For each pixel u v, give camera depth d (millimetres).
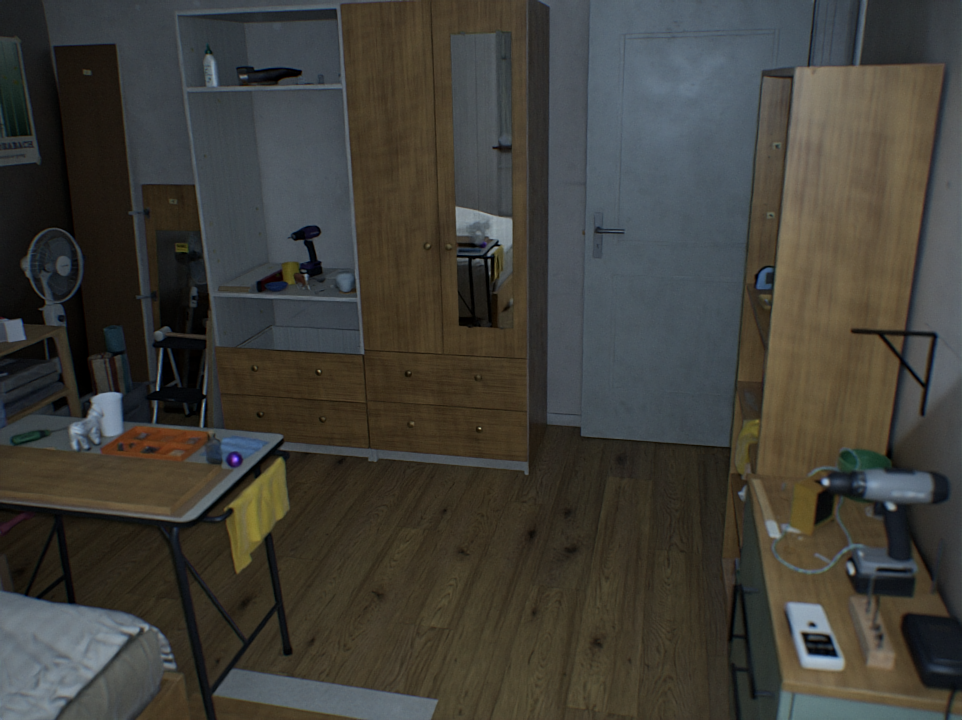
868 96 1703
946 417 1574
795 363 1912
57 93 4296
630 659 2526
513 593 2863
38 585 2973
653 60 3462
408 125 3316
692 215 3625
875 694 1289
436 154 3337
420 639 2639
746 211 3567
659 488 3568
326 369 3760
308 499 3543
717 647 2570
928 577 1578
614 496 3509
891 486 1464
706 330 3772
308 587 2924
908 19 1986
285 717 2302
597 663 2512
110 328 3955
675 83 3470
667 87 3482
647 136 3563
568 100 3730
